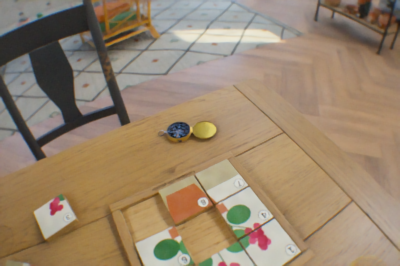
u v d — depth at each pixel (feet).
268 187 1.258
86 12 2.085
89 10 2.077
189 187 1.210
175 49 7.469
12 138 5.069
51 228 1.064
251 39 7.814
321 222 1.094
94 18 2.139
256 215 1.087
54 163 1.414
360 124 4.940
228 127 1.577
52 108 5.745
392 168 4.057
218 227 1.102
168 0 11.350
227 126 1.583
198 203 1.146
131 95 5.937
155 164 1.394
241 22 8.893
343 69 6.528
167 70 6.618
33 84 6.661
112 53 7.570
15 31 1.834
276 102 1.733
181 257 0.965
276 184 1.267
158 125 1.615
